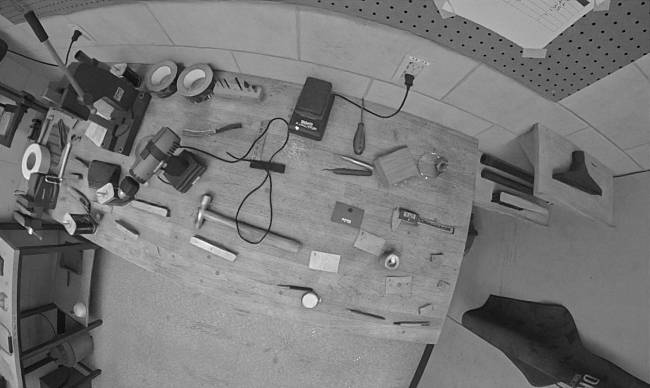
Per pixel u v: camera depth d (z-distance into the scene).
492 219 1.200
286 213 0.667
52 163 0.692
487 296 1.046
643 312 0.269
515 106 0.468
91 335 1.421
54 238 1.336
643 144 0.292
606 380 0.265
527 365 0.618
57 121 0.719
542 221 0.734
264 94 0.714
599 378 0.287
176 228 0.662
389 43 0.449
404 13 0.333
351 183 0.677
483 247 1.217
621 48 0.162
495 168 0.763
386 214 0.665
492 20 0.267
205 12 0.461
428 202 0.669
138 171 0.458
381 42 0.454
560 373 0.402
